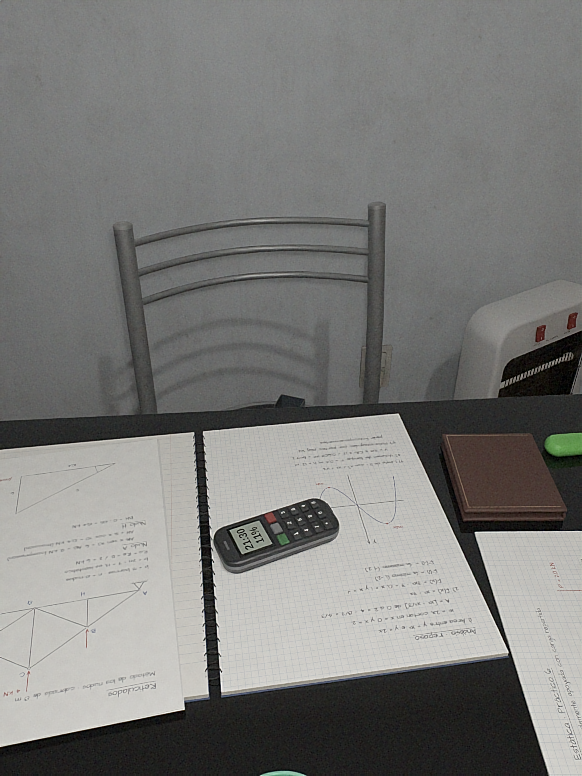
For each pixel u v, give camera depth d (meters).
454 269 1.515
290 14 1.204
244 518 0.614
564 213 1.460
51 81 1.235
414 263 1.499
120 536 0.595
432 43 1.249
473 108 1.321
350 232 1.446
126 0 1.172
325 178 1.376
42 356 1.558
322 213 1.417
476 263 1.511
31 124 1.274
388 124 1.325
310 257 1.471
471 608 0.535
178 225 1.407
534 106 1.328
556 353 1.473
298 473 0.663
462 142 1.356
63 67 1.223
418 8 1.215
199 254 1.063
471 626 0.522
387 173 1.380
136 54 1.221
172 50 1.222
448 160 1.375
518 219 1.459
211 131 1.306
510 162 1.387
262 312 1.538
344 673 0.490
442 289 1.541
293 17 1.207
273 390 1.663
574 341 1.383
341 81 1.274
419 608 0.535
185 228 1.035
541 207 1.448
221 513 0.619
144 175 1.344
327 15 1.210
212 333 1.559
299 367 1.631
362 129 1.327
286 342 1.588
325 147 1.341
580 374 1.469
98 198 1.362
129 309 1.005
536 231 1.479
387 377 1.659
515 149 1.373
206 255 1.068
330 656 0.501
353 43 1.239
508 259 1.512
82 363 1.577
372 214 1.030
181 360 1.594
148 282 1.474
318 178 1.375
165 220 1.399
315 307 1.542
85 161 1.319
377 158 1.361
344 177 1.378
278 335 1.576
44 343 1.539
